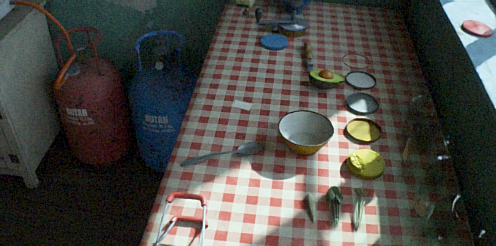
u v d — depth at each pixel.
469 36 1.121
